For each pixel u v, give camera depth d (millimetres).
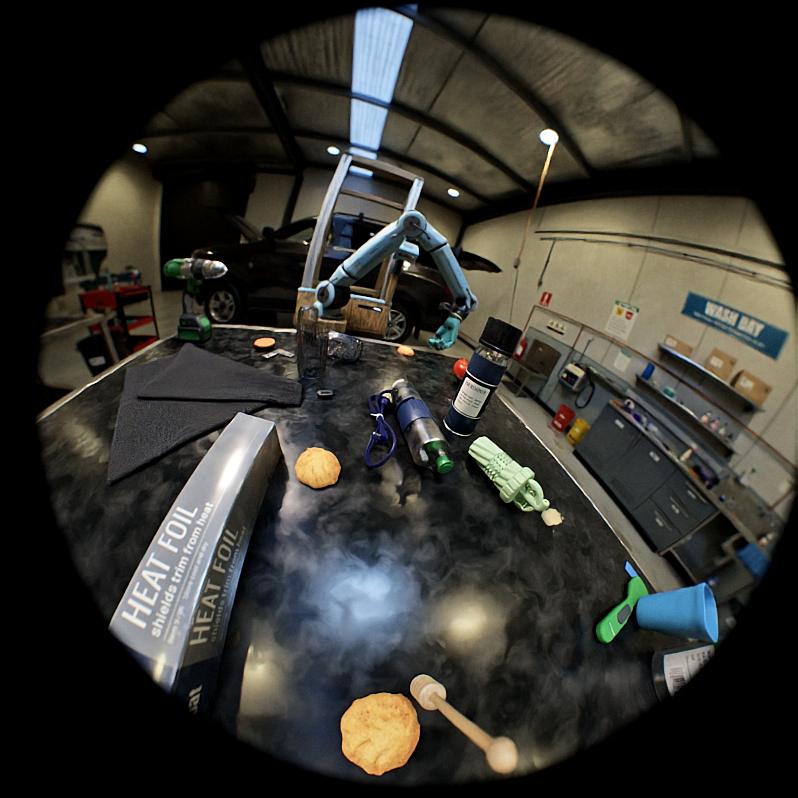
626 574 133
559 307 2884
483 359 290
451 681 54
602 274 1981
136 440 82
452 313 712
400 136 1956
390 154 2625
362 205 4446
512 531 206
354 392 370
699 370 794
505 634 91
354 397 356
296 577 101
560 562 166
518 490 227
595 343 2288
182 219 1889
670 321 1135
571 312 2660
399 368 532
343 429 279
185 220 1977
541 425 2551
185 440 132
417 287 2697
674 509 735
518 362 3227
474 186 3432
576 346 2623
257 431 156
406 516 196
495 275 4488
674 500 764
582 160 1176
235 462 118
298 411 273
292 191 3213
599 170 1158
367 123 1602
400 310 2854
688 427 956
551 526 220
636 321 1607
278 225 3839
